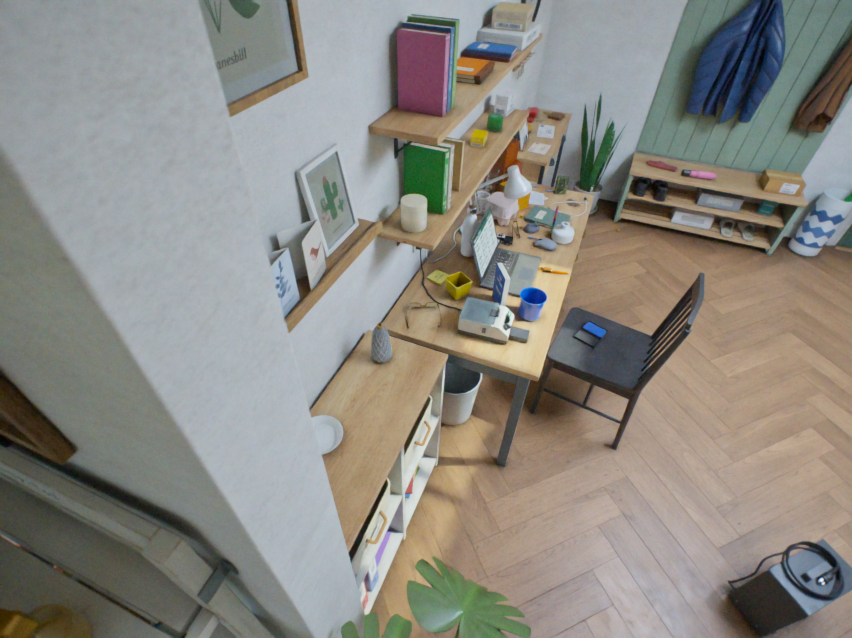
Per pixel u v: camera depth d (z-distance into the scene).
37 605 0.690
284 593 0.649
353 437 1.412
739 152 3.506
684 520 2.058
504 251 2.215
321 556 0.742
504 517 2.050
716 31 3.108
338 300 1.484
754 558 1.948
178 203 0.290
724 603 1.822
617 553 1.950
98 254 0.251
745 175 3.526
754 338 2.903
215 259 0.334
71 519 0.782
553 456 2.274
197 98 0.281
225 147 0.313
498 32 1.959
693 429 2.405
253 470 0.469
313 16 0.988
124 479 0.557
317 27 1.010
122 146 0.247
